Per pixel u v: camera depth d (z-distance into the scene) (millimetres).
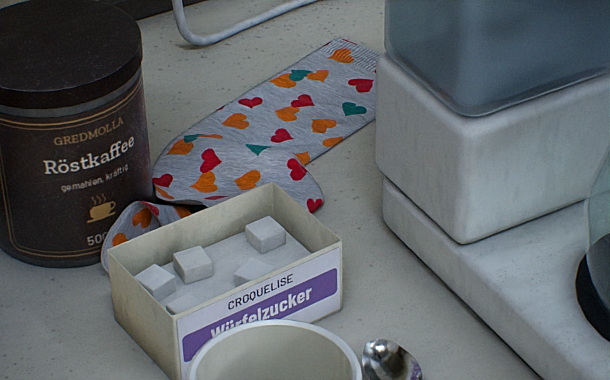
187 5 1205
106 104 906
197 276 904
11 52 912
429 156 899
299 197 988
